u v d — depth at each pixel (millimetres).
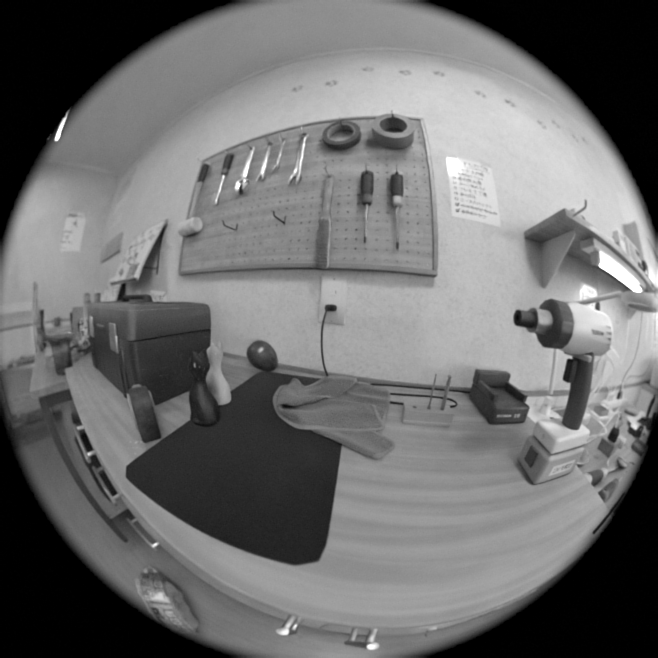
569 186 257
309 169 499
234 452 221
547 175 292
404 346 505
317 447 258
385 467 224
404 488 185
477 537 93
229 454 215
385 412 372
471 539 94
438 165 421
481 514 120
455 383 476
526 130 267
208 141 625
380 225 469
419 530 123
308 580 76
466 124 358
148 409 195
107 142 479
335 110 469
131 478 116
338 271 531
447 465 214
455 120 366
